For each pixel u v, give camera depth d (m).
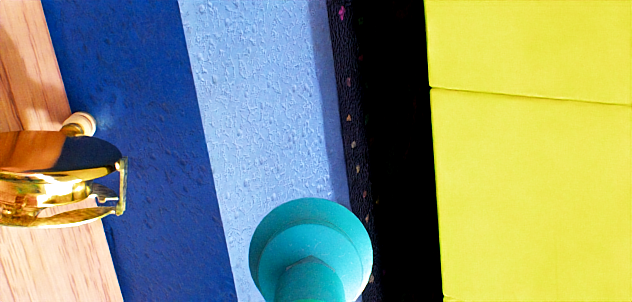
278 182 0.466
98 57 0.417
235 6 0.410
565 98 0.406
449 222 0.477
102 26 0.405
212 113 0.404
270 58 0.443
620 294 0.439
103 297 0.481
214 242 0.434
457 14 0.416
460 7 0.414
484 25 0.411
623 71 0.385
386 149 0.586
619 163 0.406
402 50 0.591
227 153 0.420
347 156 0.533
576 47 0.392
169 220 0.446
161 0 0.377
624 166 0.406
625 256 0.427
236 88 0.419
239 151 0.429
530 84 0.412
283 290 0.170
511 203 0.449
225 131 0.416
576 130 0.410
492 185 0.451
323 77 0.496
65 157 0.366
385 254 0.608
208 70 0.397
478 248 0.475
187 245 0.447
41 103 0.423
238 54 0.417
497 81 0.421
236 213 0.433
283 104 0.460
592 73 0.393
